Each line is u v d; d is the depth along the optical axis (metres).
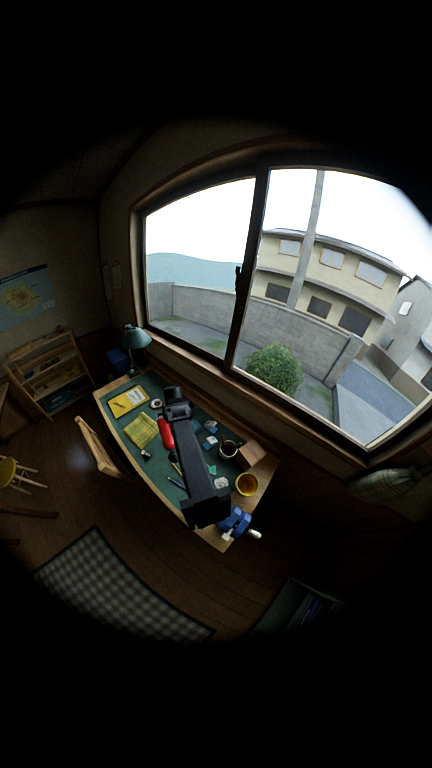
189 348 0.864
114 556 0.449
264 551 0.602
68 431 1.184
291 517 0.812
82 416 1.388
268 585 0.350
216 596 0.310
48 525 0.395
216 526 0.387
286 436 0.587
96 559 0.373
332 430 0.436
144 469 0.540
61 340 1.157
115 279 0.981
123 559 0.454
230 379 0.685
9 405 0.735
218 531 0.346
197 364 0.762
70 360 1.360
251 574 0.451
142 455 0.591
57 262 0.686
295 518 0.798
